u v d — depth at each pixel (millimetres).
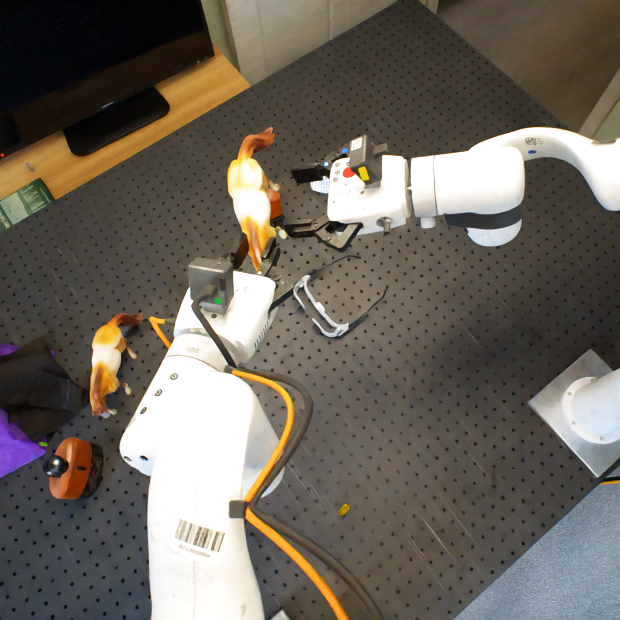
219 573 362
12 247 1179
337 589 909
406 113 1294
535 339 1070
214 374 446
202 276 537
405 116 1294
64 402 1024
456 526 942
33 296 1133
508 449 990
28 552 943
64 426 1026
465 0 2537
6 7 1189
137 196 1222
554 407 1002
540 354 1064
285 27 1855
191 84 1662
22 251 1175
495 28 2464
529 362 1052
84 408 1039
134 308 1117
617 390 830
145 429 473
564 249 1144
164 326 1100
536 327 1079
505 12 2501
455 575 913
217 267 534
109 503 971
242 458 392
